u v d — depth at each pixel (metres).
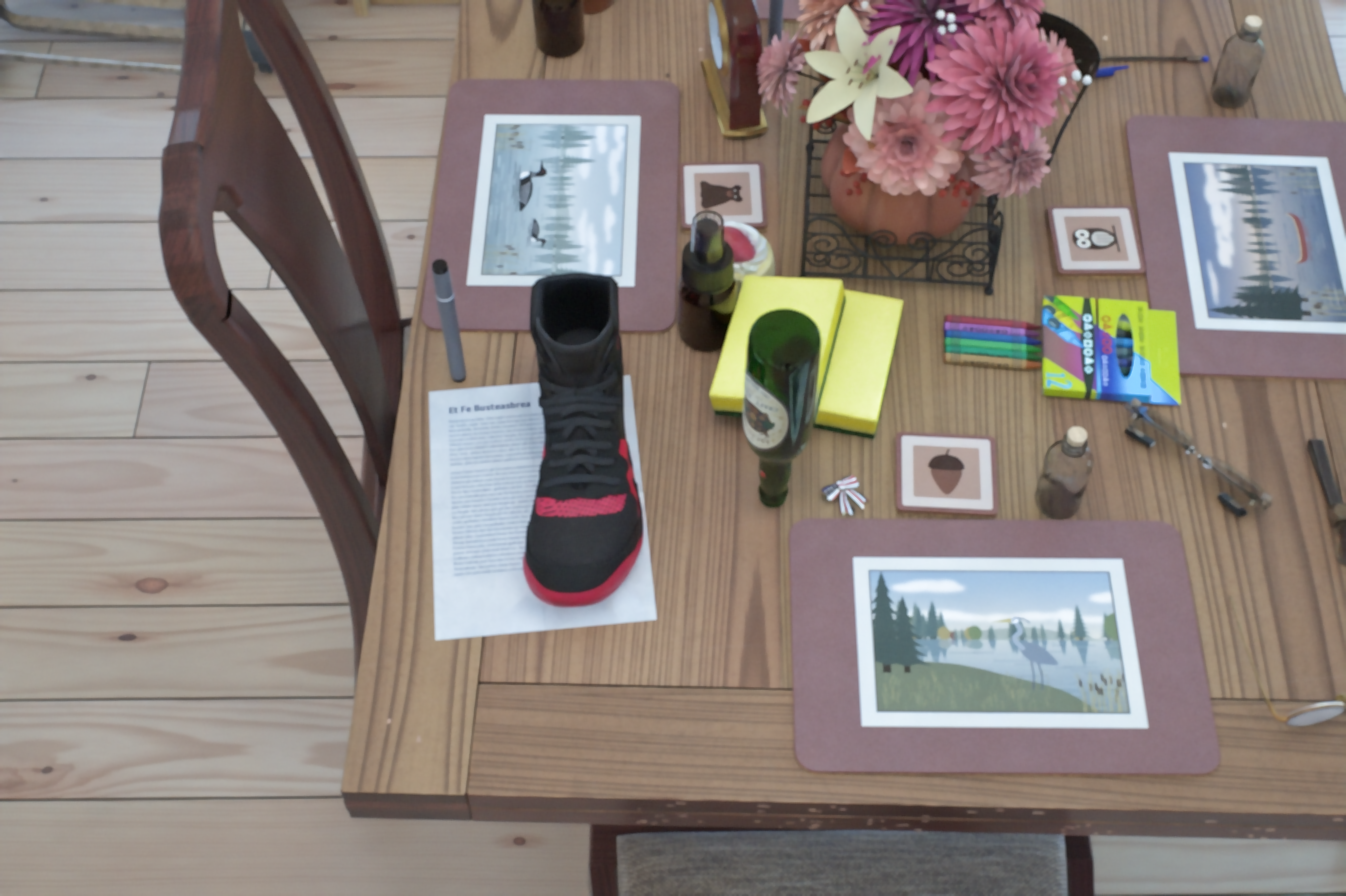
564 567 1.421
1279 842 2.151
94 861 2.126
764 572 1.484
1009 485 1.537
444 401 1.585
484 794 1.366
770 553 1.495
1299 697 1.419
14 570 2.362
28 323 2.608
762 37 1.866
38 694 2.255
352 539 1.693
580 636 1.447
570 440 1.463
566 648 1.441
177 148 1.399
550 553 1.429
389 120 2.858
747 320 1.580
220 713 2.241
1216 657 1.440
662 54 1.850
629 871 1.644
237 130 1.496
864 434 1.561
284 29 1.672
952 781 1.375
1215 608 1.467
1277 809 1.363
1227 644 1.447
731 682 1.424
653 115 1.790
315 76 1.726
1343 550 1.483
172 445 2.482
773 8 1.781
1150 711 1.405
